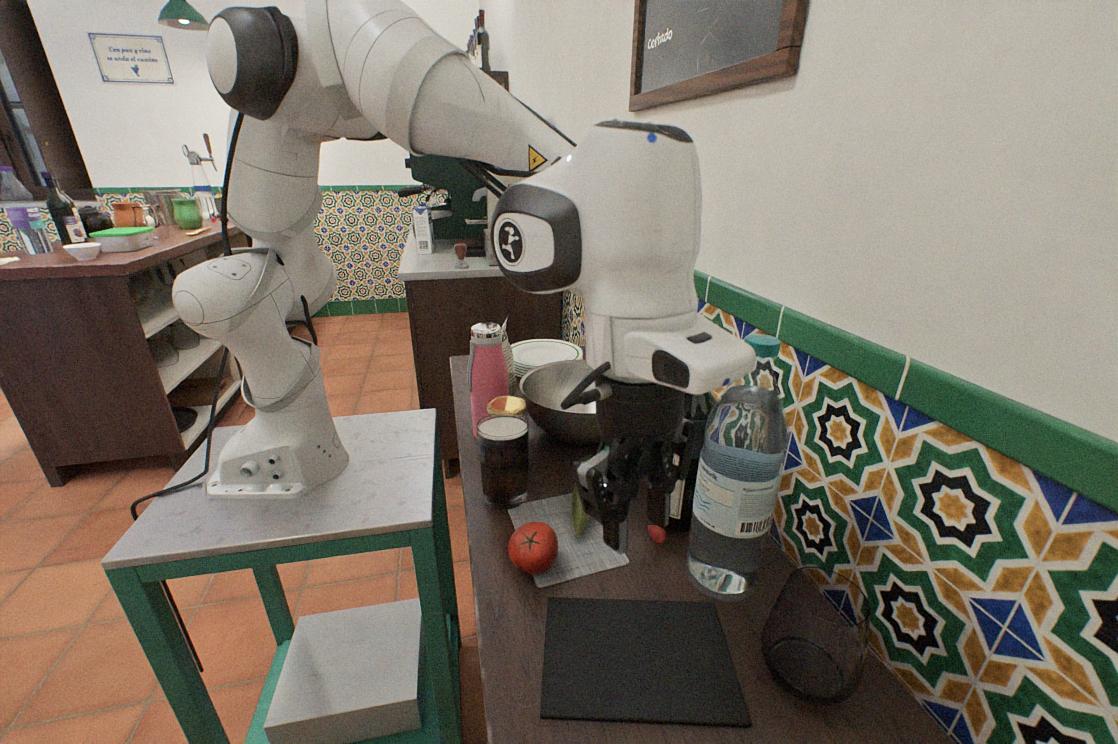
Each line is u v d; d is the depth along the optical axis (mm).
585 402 375
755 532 546
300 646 1120
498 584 616
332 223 4050
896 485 534
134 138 3549
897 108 504
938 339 484
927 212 483
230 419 2616
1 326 1801
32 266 1746
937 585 498
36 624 1461
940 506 487
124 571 699
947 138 458
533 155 500
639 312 348
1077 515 379
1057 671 402
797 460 686
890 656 563
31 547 1751
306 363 794
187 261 2496
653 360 346
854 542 599
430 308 1822
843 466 605
